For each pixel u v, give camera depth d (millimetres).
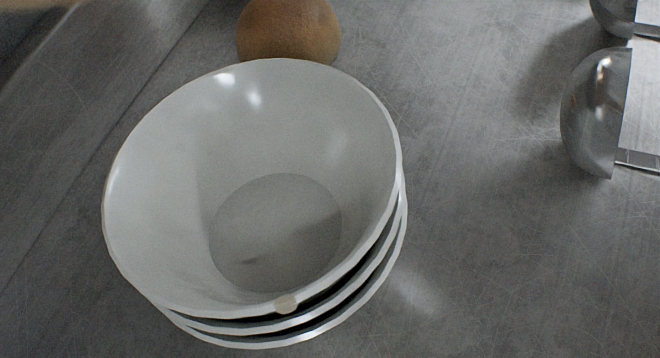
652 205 330
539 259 323
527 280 317
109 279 359
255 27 407
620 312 298
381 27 450
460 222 345
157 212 288
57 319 348
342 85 284
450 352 302
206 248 303
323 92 294
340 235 298
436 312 316
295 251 296
